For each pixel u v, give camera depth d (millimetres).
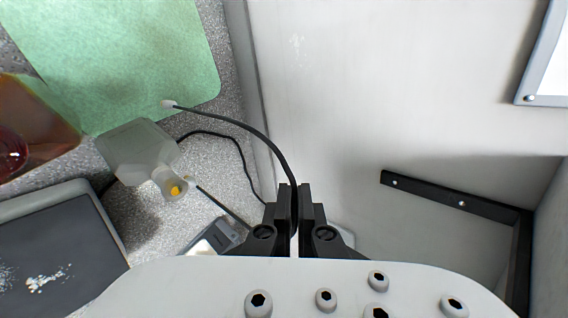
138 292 51
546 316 112
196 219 455
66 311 265
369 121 285
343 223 404
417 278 52
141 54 318
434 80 217
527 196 203
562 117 170
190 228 451
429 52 211
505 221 215
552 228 147
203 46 376
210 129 428
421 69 221
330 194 397
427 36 207
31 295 239
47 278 245
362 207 354
